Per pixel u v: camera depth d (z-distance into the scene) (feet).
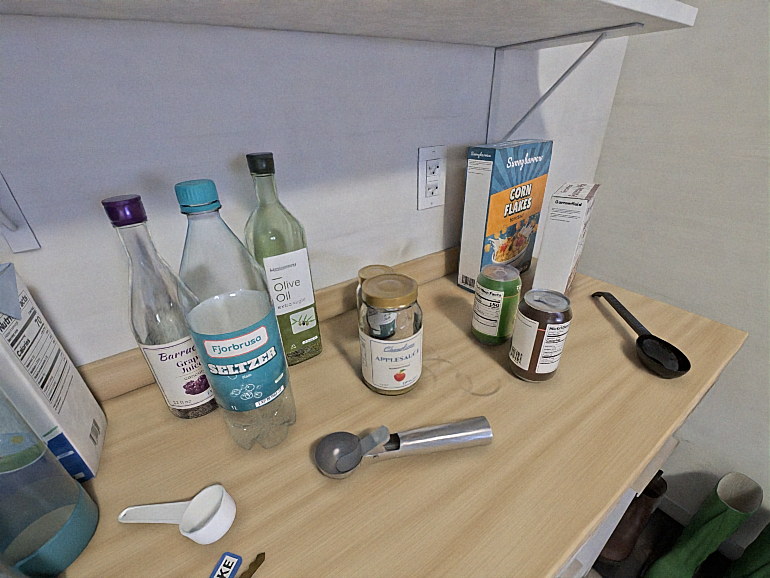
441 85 1.928
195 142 1.378
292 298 1.524
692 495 3.386
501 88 2.189
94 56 1.120
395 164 1.962
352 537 1.001
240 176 1.524
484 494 1.099
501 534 0.992
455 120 2.081
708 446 3.142
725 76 2.361
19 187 1.139
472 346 1.777
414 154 2.009
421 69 1.819
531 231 2.359
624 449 1.218
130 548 0.989
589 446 1.235
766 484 2.844
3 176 1.107
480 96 2.118
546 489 1.104
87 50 1.105
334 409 1.438
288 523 1.041
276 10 1.115
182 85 1.283
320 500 1.101
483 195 1.949
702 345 1.709
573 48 2.426
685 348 1.694
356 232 1.993
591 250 3.533
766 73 2.198
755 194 2.415
